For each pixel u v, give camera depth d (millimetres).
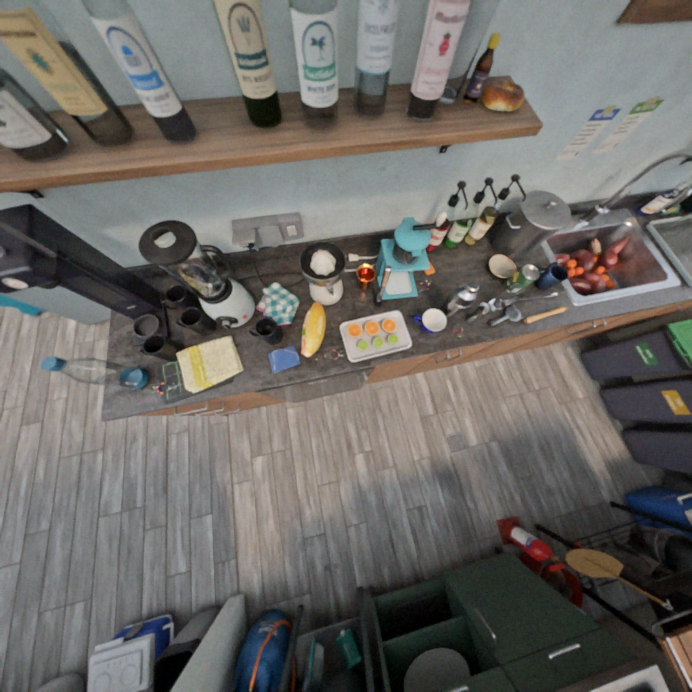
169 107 408
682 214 1187
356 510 1512
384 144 494
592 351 1808
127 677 1096
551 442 1693
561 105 679
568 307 992
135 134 462
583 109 704
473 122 519
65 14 381
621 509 1524
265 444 1606
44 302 1480
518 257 1030
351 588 1390
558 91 643
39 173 422
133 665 1108
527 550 1316
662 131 837
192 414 1214
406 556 1449
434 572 1431
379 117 510
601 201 1110
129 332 876
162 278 950
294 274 982
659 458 1538
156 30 414
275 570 1400
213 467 1550
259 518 1475
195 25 418
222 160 458
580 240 1213
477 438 1679
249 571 1393
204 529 1446
